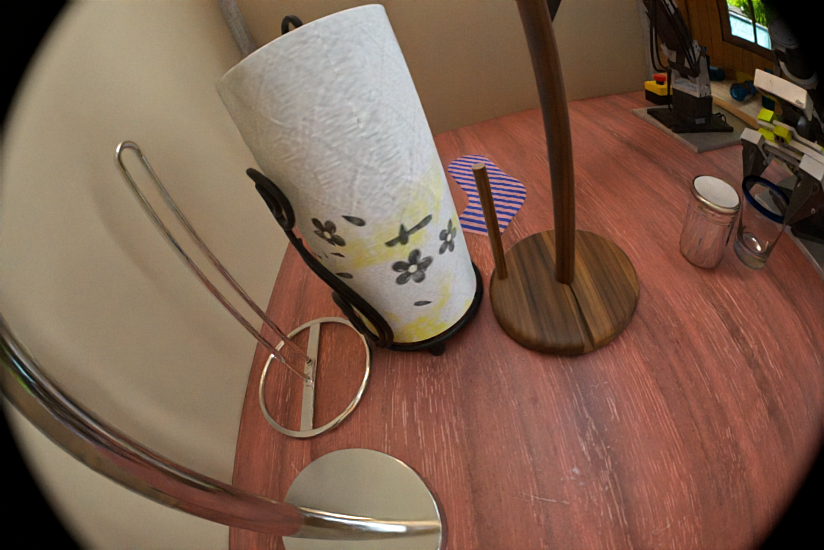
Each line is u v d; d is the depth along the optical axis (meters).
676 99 0.447
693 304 0.239
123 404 0.169
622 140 0.493
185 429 0.233
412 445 0.254
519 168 0.520
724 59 0.852
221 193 0.416
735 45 0.689
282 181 0.195
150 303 0.245
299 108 0.155
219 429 0.281
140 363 0.209
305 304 0.443
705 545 0.079
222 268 0.245
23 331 0.074
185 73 0.336
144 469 0.065
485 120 0.735
